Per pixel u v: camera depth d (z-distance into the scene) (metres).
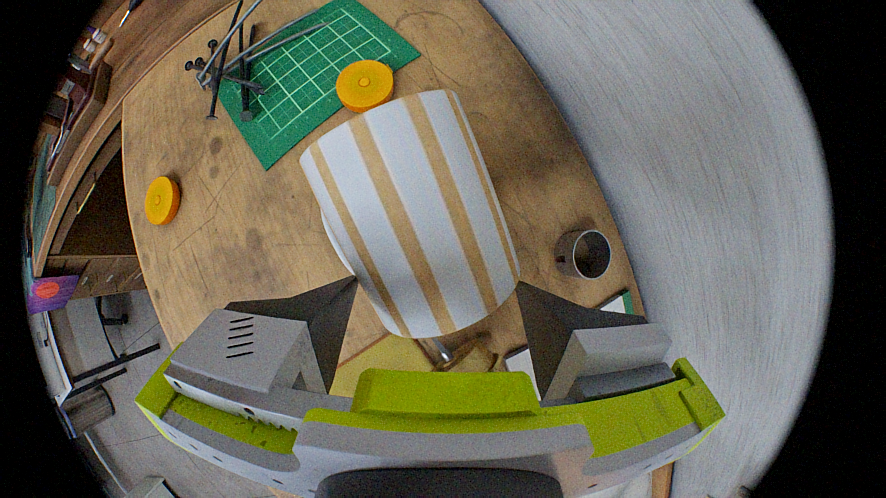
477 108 0.236
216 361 0.059
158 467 0.978
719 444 0.143
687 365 0.067
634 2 0.106
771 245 0.087
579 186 0.243
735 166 0.103
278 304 0.092
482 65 0.238
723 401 0.148
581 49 0.182
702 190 0.141
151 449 0.983
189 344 0.062
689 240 0.171
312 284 0.224
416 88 0.232
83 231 0.421
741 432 0.109
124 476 0.880
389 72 0.214
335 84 0.224
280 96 0.220
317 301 0.099
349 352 0.226
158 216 0.198
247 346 0.066
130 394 0.989
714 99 0.096
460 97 0.235
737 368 0.131
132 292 1.022
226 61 0.217
